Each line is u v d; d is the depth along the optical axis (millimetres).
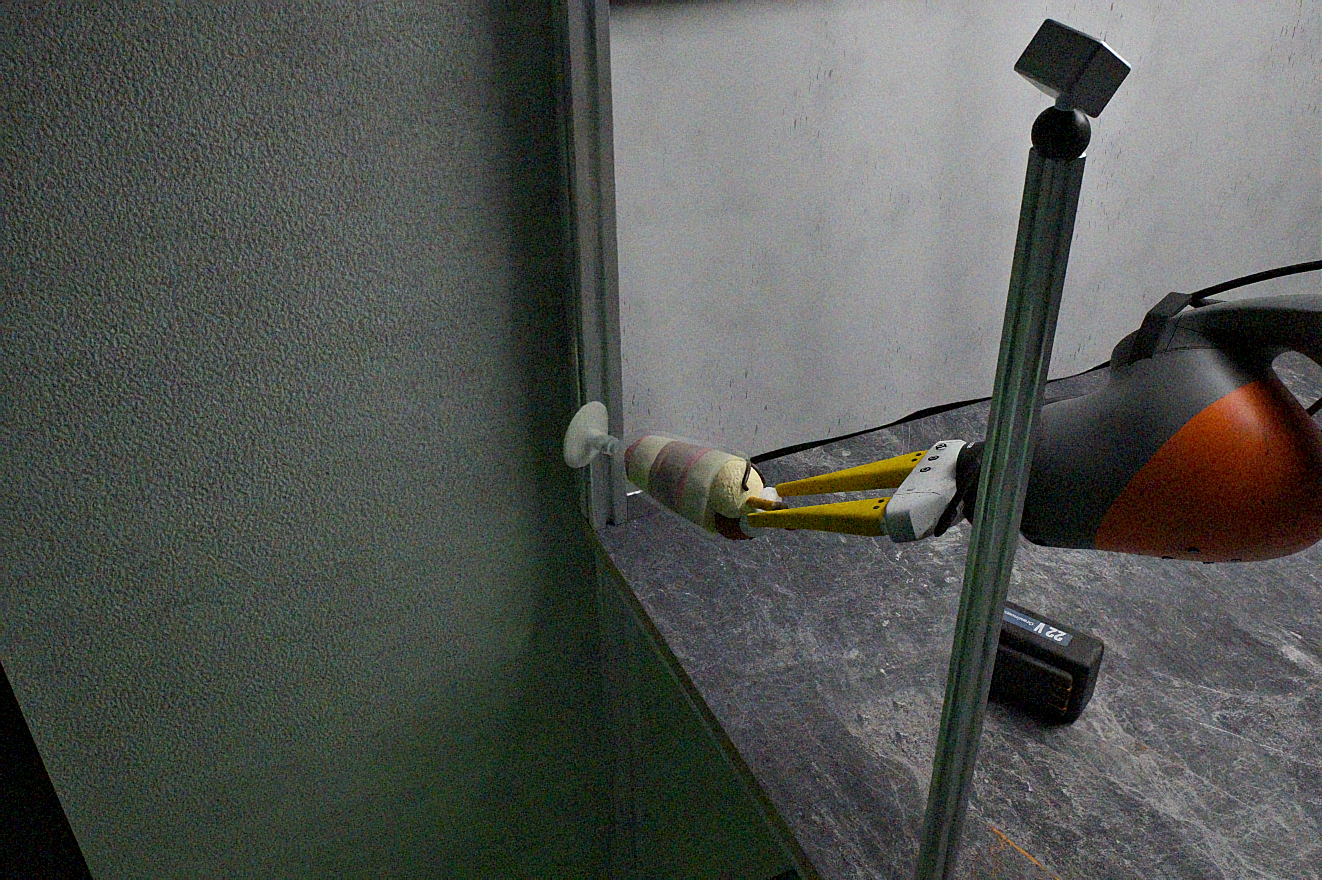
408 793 1571
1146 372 807
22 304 1074
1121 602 1268
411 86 1120
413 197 1175
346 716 1464
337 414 1258
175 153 1064
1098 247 1541
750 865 1966
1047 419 848
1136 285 1618
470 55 1128
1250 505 753
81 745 1330
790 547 1350
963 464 891
